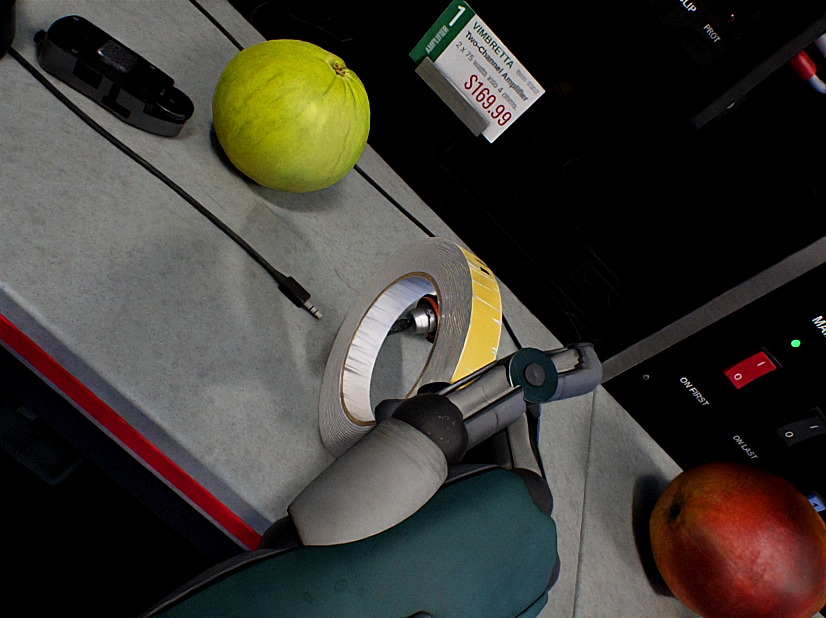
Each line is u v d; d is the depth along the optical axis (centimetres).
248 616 10.5
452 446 14.4
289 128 32.3
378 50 46.0
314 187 36.5
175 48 39.6
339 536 12.2
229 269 31.9
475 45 42.0
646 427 56.3
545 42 41.7
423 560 12.1
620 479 48.2
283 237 36.4
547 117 44.4
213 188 34.5
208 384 27.1
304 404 30.2
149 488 30.7
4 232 24.4
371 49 46.1
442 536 12.5
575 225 48.1
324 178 35.6
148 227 29.7
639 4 34.3
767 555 36.0
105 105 31.6
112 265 27.1
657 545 41.9
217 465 25.1
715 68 34.6
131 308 26.5
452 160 48.8
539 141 45.6
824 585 36.9
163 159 33.1
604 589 38.6
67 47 29.7
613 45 40.4
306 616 10.8
